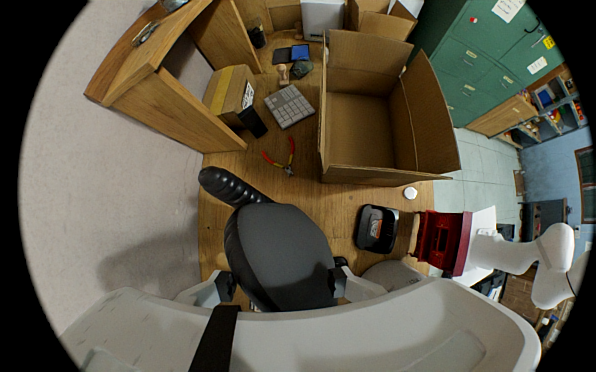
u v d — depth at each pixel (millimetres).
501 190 1098
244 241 98
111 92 92
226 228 118
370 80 355
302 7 321
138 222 220
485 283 613
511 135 1014
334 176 313
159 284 247
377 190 400
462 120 1047
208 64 381
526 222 939
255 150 436
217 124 280
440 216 269
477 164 1173
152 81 119
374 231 371
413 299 52
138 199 223
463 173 1182
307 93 446
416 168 290
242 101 375
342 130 420
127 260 175
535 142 711
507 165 1113
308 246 137
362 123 418
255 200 178
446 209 1165
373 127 415
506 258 216
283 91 440
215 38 282
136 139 205
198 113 225
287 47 473
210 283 75
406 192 385
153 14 100
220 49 328
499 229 641
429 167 248
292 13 424
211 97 358
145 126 222
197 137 323
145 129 224
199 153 439
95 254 104
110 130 136
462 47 381
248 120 345
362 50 264
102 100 95
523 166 1020
